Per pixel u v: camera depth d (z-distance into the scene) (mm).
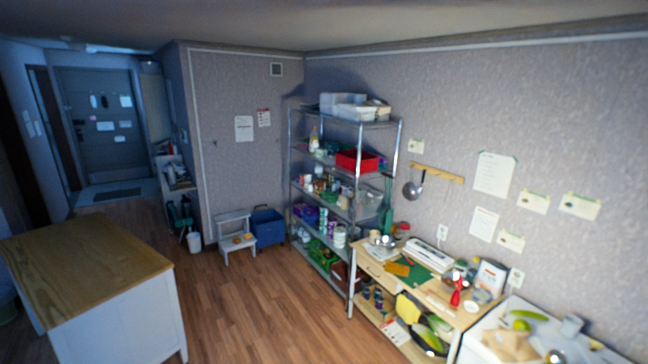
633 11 1125
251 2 1222
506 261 1777
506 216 1732
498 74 1639
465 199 1941
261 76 3160
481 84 1727
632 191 1261
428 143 2116
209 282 2934
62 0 1322
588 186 1385
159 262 1819
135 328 1716
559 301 1570
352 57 2664
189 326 2413
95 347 1550
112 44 3420
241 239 3281
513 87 1585
